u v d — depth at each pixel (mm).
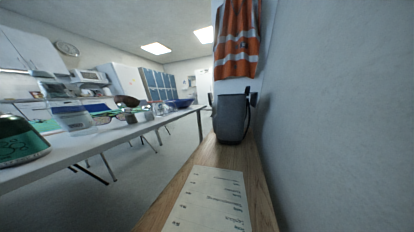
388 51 108
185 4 1489
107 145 238
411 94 91
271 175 402
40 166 161
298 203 226
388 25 110
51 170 168
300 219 214
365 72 127
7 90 1485
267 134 512
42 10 1479
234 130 538
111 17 1667
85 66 2198
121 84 2324
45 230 517
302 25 286
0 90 1442
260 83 779
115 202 639
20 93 1575
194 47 2879
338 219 140
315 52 221
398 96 98
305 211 203
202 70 3272
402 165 92
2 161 153
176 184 359
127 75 2423
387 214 97
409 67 93
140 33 2125
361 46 134
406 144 91
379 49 116
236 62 743
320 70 202
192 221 252
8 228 532
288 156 289
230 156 502
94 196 684
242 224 242
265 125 567
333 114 164
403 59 97
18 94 1561
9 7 1409
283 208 287
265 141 534
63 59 1923
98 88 2424
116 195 684
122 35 2165
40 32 1684
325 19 202
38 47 1513
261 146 608
